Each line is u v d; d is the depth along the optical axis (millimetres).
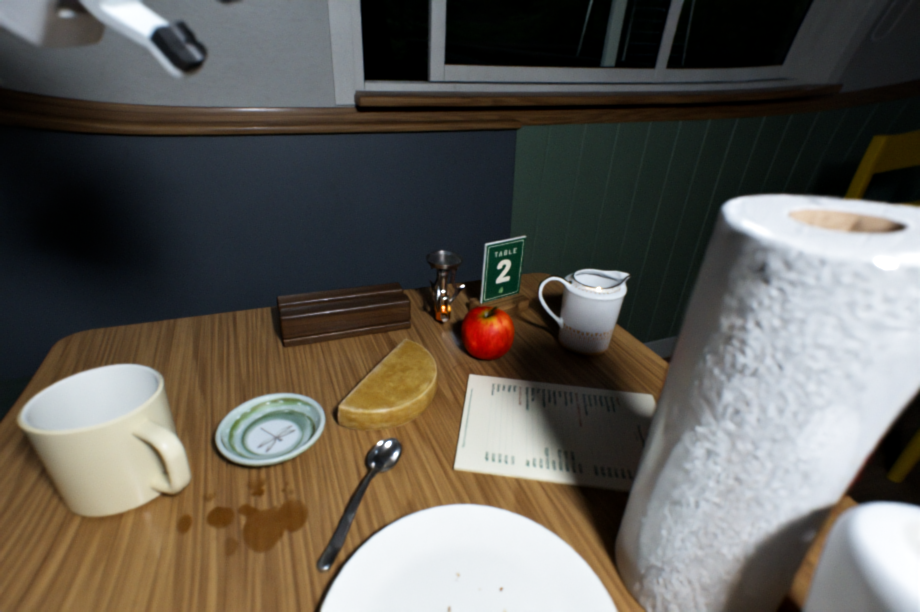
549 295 788
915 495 1488
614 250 1634
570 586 360
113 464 385
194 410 520
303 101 1078
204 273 1100
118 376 431
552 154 1373
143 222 1018
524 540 389
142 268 1050
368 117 1138
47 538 398
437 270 682
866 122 1804
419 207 1234
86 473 382
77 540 395
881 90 1748
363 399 503
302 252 1164
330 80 1080
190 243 1066
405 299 658
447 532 394
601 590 353
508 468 465
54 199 956
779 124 1654
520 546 387
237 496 429
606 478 460
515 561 379
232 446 461
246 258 1121
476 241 1334
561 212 1478
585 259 1604
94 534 398
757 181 1743
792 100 1624
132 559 380
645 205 1595
